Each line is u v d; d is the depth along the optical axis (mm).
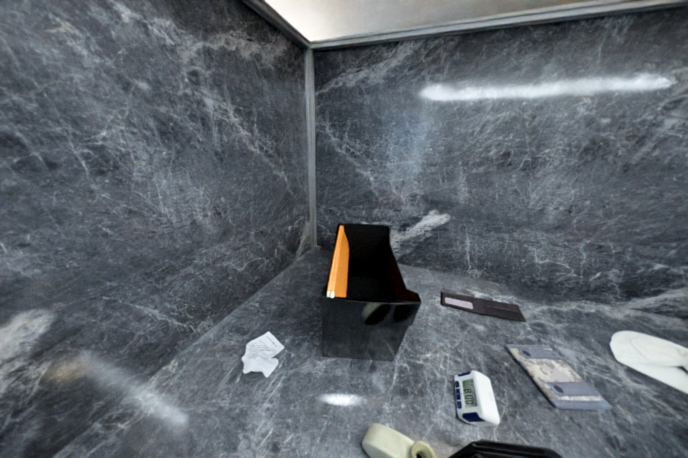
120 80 263
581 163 496
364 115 601
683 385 418
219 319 529
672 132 425
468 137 545
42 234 238
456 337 511
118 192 289
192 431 330
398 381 410
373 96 570
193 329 464
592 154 482
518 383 413
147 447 311
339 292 389
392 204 712
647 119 428
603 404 371
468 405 355
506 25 423
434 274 767
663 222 500
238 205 489
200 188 394
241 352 457
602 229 548
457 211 650
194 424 338
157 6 276
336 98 603
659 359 448
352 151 666
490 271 715
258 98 462
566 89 444
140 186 309
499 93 483
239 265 545
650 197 486
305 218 811
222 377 407
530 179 546
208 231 434
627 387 413
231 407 361
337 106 613
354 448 317
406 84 532
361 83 564
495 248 669
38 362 261
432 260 771
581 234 570
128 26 257
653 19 368
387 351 423
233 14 367
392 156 632
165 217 352
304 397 379
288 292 648
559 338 517
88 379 313
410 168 632
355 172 698
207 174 400
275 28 454
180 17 301
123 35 255
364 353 434
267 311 572
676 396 400
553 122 477
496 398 387
